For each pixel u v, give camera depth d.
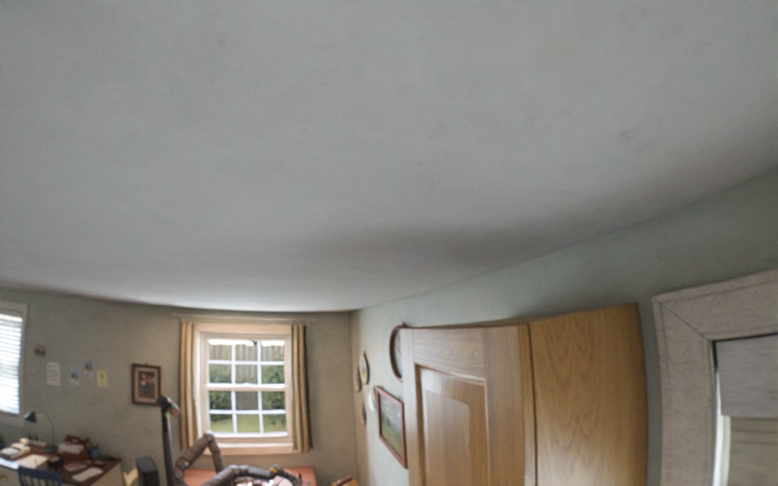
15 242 0.321
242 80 0.134
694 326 0.311
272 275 0.707
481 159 0.234
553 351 0.313
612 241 0.481
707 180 0.263
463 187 0.284
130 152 0.172
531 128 0.192
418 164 0.238
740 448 0.213
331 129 0.186
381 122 0.183
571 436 0.288
